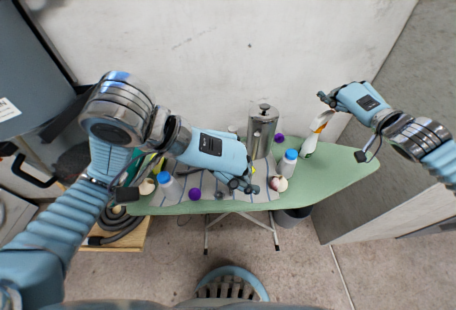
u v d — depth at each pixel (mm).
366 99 351
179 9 460
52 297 156
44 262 150
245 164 266
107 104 143
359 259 1052
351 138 796
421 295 875
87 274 1074
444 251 1017
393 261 1020
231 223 1292
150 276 1064
